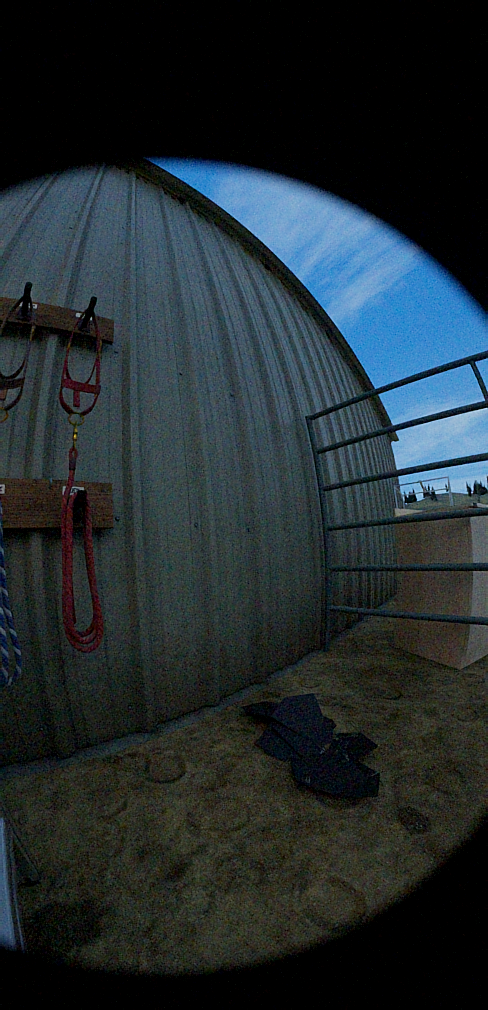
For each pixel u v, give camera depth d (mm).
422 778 335
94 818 422
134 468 765
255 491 1068
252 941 134
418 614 881
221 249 1189
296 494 1292
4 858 168
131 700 783
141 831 391
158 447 841
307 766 501
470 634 687
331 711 759
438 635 867
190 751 677
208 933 159
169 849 342
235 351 1062
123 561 779
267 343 1306
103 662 740
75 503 570
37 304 548
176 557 877
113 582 760
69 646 689
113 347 753
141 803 476
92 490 675
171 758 650
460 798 224
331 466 1616
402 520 937
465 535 712
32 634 629
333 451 1670
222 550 988
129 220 737
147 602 798
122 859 316
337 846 268
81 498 545
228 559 998
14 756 579
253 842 335
